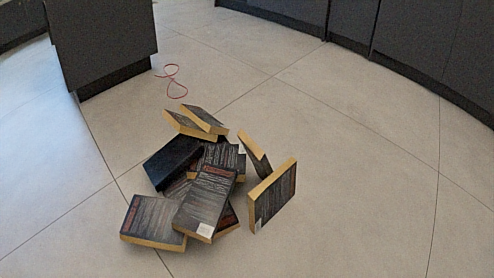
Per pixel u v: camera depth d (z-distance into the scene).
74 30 0.866
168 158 0.678
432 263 0.469
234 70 1.263
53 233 0.544
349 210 0.625
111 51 1.037
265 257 0.538
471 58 0.895
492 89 0.827
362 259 0.515
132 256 0.528
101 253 0.524
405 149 0.807
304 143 0.839
